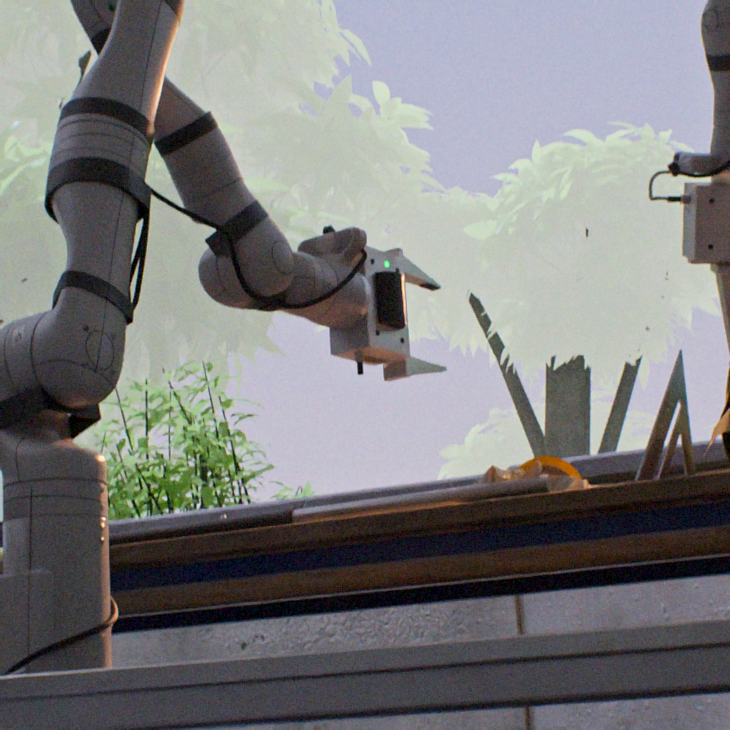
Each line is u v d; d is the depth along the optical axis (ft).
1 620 4.427
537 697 3.403
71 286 4.571
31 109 53.523
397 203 68.788
